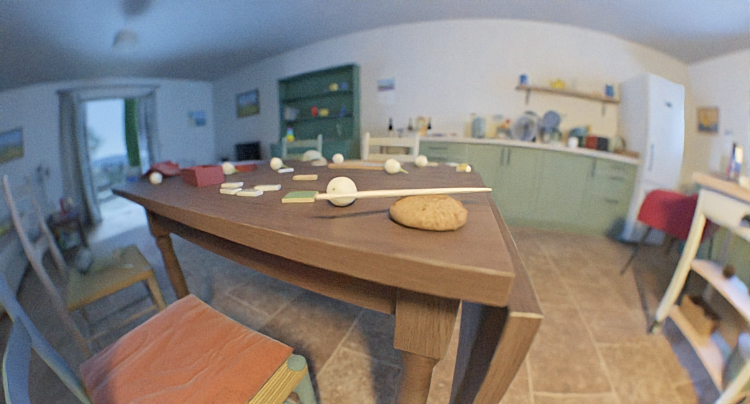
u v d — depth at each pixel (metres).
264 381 0.306
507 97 2.306
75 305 0.358
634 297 0.886
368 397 0.669
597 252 1.521
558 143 1.902
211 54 2.813
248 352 0.338
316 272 0.312
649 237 1.425
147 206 0.405
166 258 0.624
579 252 1.563
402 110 2.877
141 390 0.205
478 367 0.209
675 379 0.287
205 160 4.536
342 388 0.704
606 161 1.593
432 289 0.167
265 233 0.228
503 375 0.162
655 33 0.866
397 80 2.778
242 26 2.205
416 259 0.166
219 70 3.605
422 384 0.291
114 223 2.308
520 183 2.064
